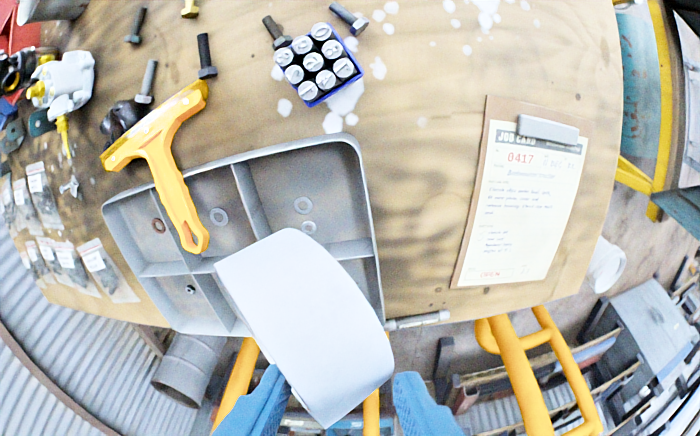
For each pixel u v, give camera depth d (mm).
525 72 192
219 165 225
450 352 1636
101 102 225
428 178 260
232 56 209
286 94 228
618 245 1206
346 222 287
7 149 214
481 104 217
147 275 312
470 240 287
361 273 320
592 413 594
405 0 175
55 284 453
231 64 213
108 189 288
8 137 190
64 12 122
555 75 186
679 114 216
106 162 209
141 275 315
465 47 191
